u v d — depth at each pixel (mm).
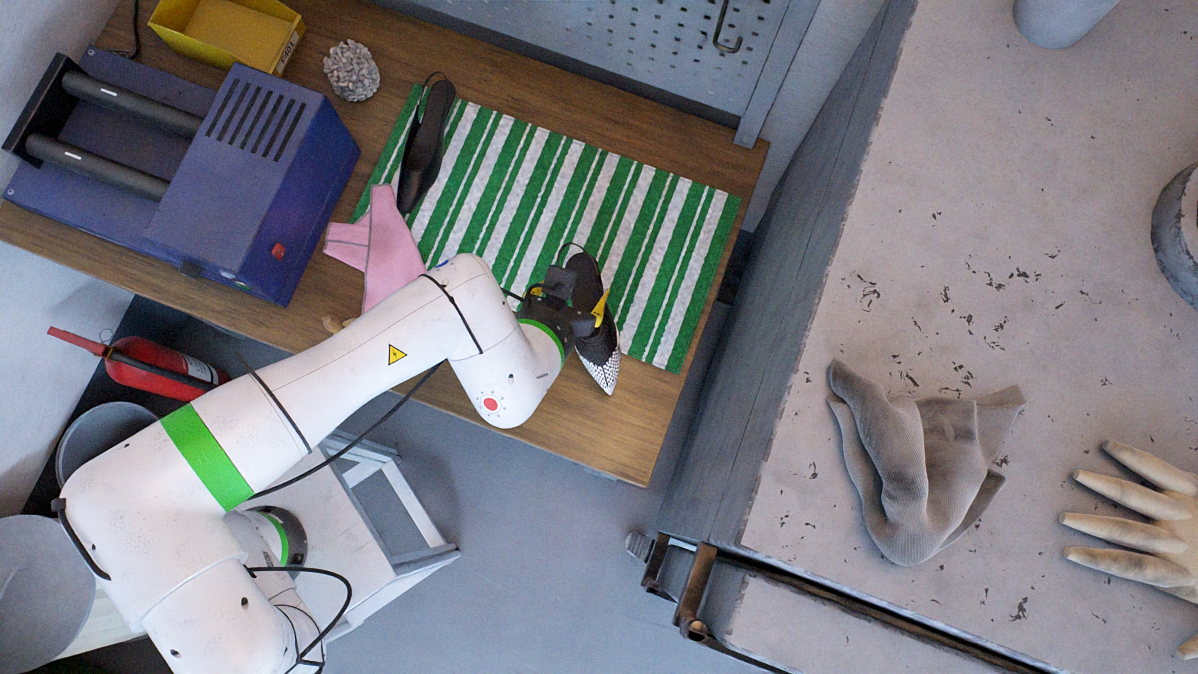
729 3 1124
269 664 769
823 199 940
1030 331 755
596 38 1326
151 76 1451
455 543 2121
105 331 1920
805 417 735
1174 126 802
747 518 715
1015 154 793
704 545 899
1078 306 761
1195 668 692
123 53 1507
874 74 908
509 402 1001
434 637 2070
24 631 1641
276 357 2222
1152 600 704
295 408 852
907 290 762
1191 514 695
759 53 1205
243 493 840
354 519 1387
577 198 1454
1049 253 772
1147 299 763
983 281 765
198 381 1968
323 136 1309
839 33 1217
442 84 1450
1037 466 728
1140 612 702
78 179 1407
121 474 777
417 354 928
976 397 741
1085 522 695
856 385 709
